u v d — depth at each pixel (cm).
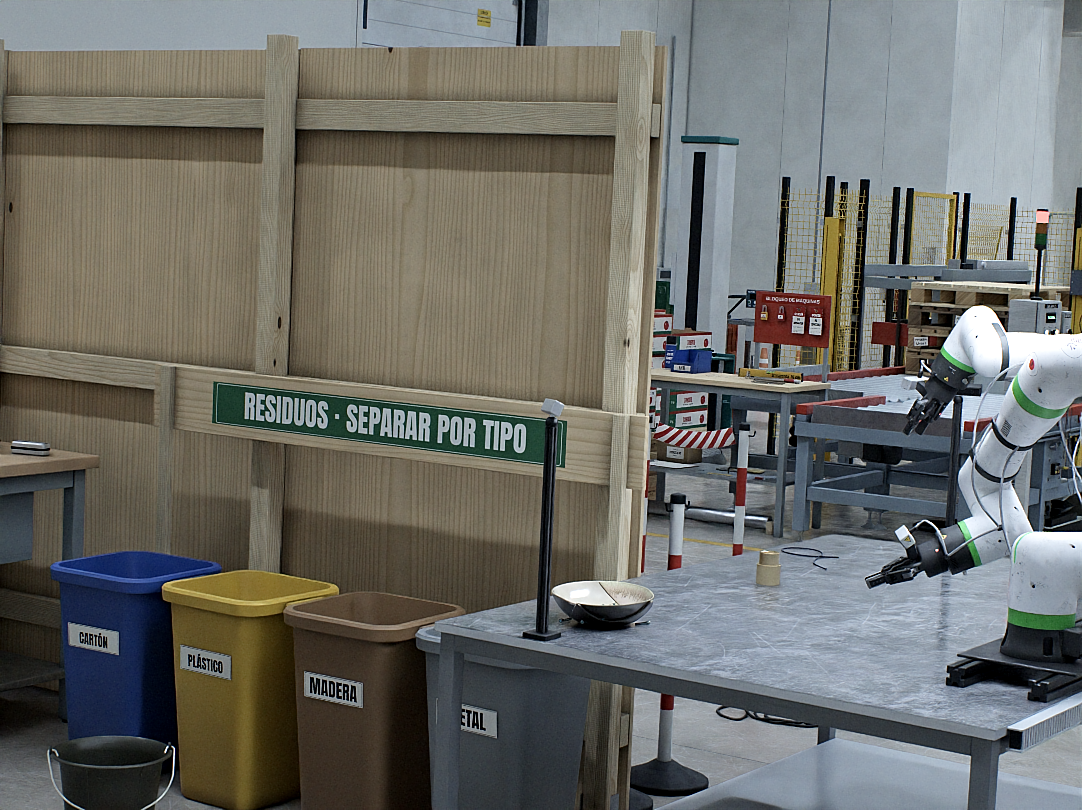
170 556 634.4
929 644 447.9
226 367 653.3
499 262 593.2
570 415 562.0
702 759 661.5
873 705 388.0
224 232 650.9
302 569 640.2
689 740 685.0
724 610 476.0
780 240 1514.2
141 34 933.3
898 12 2058.7
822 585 515.4
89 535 691.2
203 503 661.8
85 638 605.4
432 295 607.0
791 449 1224.4
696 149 1554.8
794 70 2125.2
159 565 636.4
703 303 1558.3
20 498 655.3
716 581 513.9
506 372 593.8
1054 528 1167.3
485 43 1864.3
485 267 596.0
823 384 1165.1
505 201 590.9
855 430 1074.3
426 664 538.2
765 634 450.4
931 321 1691.4
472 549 603.7
